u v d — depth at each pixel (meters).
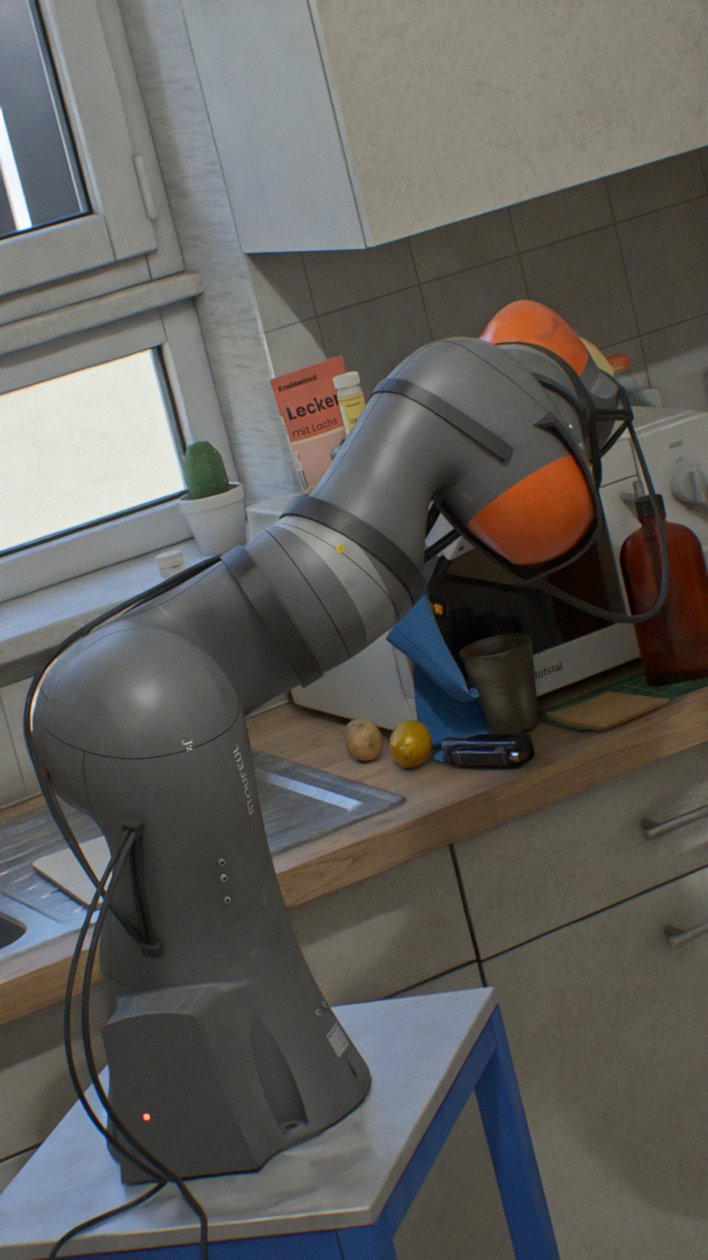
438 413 2.636
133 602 2.621
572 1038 3.295
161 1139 2.531
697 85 3.528
